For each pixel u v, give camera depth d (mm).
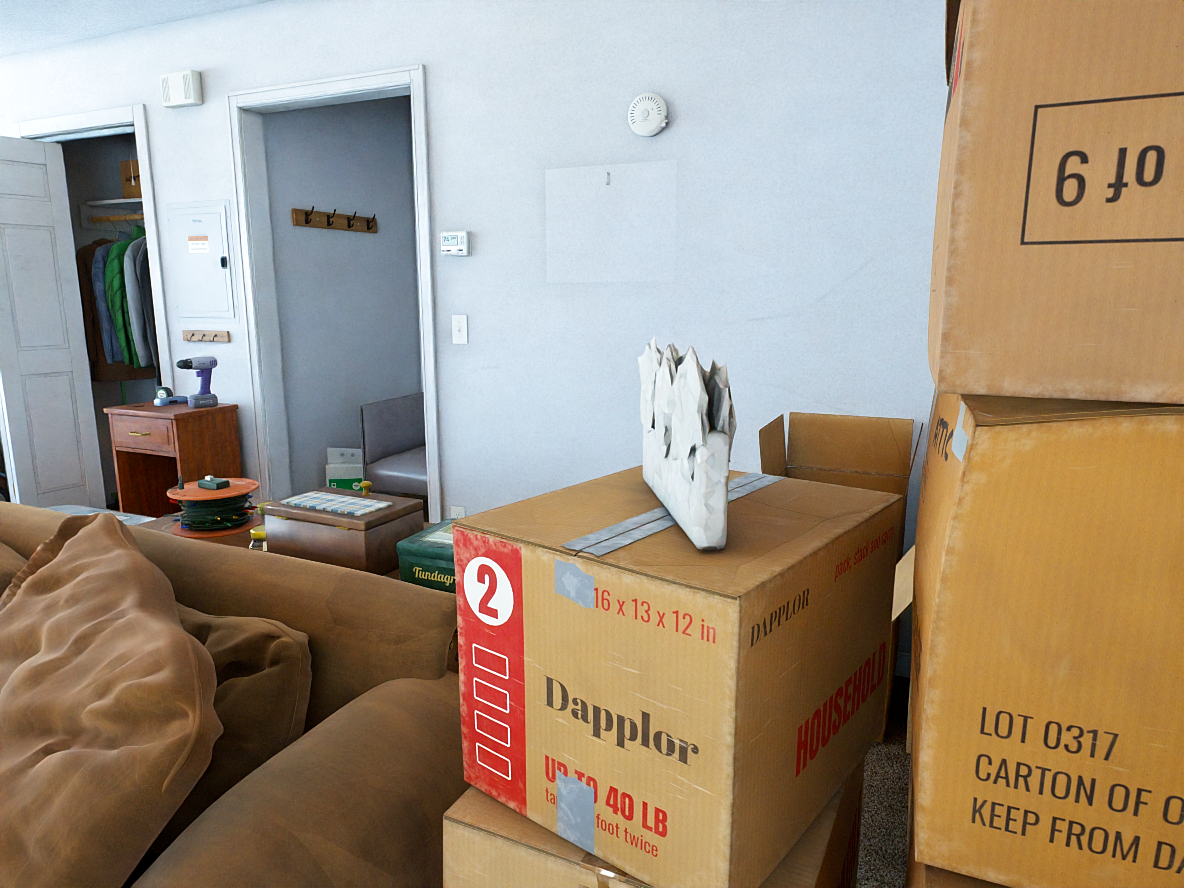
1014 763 576
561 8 2748
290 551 1483
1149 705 532
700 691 675
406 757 988
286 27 3248
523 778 836
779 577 691
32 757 869
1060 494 540
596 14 2700
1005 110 498
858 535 837
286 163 3735
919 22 2306
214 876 804
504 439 3156
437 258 3139
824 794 851
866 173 2435
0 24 3528
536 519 850
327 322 4060
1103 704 543
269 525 1497
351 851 866
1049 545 545
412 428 4086
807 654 765
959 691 585
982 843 600
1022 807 581
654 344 927
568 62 2771
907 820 1933
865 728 939
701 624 663
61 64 3843
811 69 2448
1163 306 483
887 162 2405
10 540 1547
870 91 2391
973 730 585
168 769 797
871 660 925
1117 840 558
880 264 2464
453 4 2917
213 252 3628
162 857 858
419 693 1100
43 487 4133
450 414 3244
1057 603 546
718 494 729
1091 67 476
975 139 508
